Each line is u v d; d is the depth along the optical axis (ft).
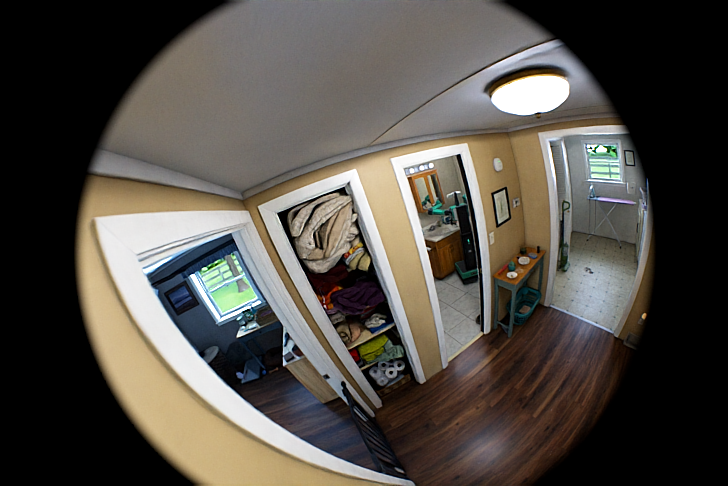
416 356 5.097
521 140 4.523
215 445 0.391
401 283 4.390
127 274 0.389
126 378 0.218
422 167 10.295
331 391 5.880
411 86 1.231
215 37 0.243
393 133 2.928
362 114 1.668
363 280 4.847
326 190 3.421
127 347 0.289
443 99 1.661
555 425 2.105
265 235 3.215
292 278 3.487
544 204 4.808
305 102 1.060
